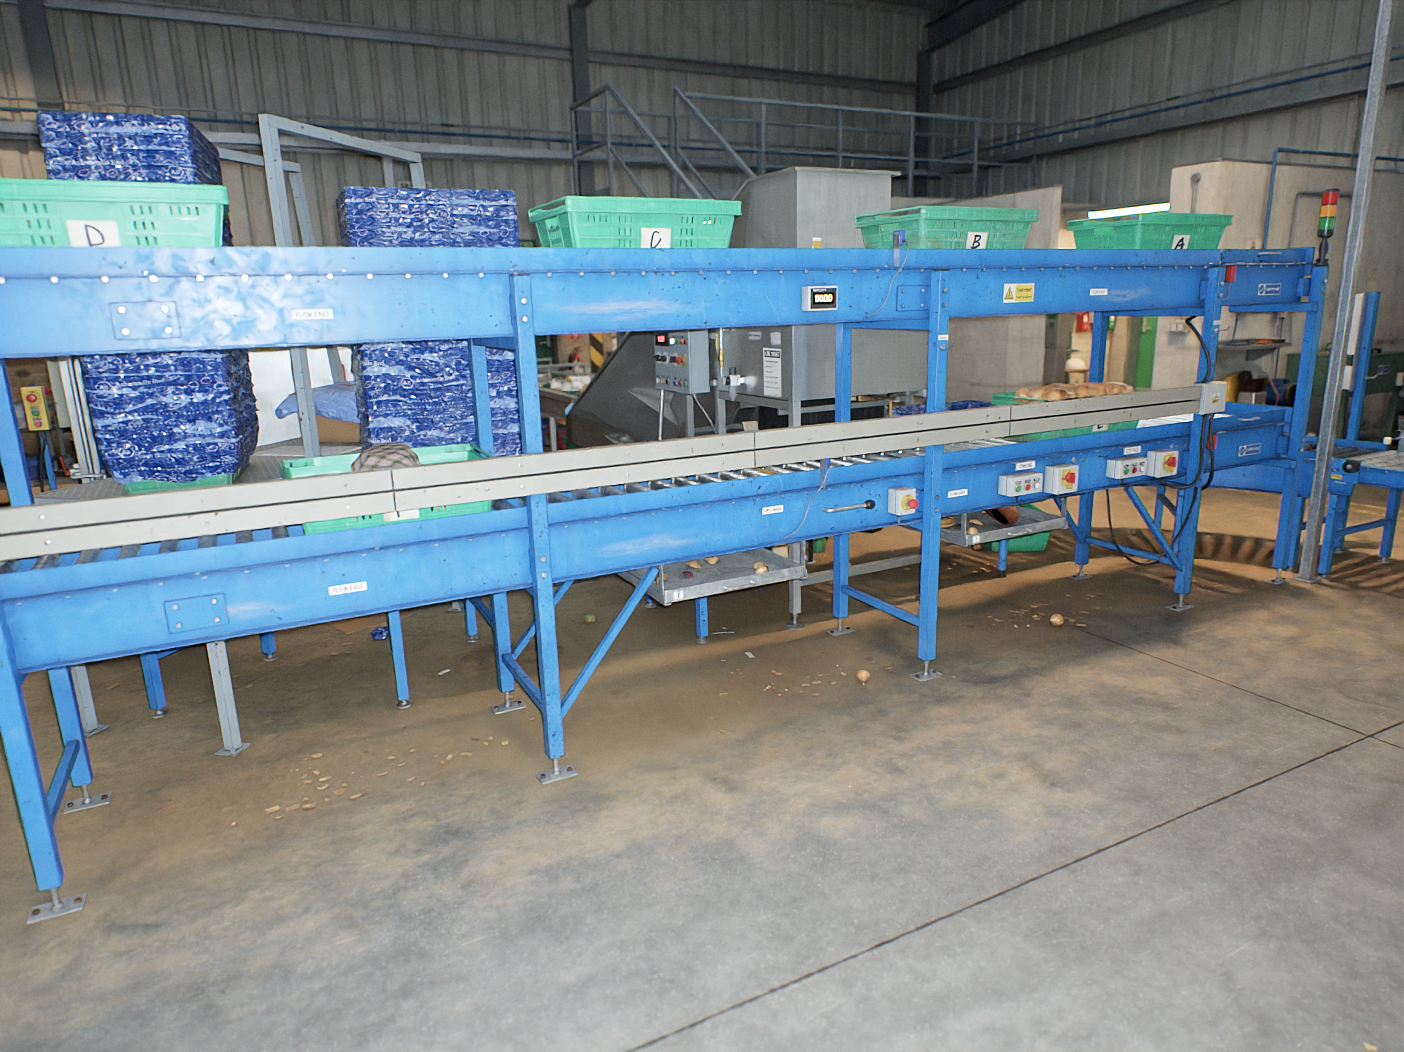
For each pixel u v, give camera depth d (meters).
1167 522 5.861
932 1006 1.922
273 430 4.751
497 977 2.040
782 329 3.888
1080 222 4.140
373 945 2.154
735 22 12.179
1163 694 3.372
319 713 3.412
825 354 3.917
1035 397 3.934
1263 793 2.695
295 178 4.205
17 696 2.162
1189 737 3.044
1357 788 2.707
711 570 3.364
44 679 3.809
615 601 4.605
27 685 3.751
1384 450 4.808
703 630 3.991
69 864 2.509
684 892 2.316
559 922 2.217
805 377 3.894
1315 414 7.855
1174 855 2.412
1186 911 2.193
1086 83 11.426
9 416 2.510
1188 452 4.120
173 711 3.464
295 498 2.310
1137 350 11.386
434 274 2.480
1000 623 4.146
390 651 4.013
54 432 9.563
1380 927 2.120
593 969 2.057
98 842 2.611
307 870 2.452
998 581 4.750
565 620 4.347
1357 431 4.996
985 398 9.042
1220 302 3.923
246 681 3.729
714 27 12.084
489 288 2.556
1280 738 3.020
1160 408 3.806
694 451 2.817
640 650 3.944
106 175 2.760
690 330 4.400
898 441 3.187
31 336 2.098
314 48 9.989
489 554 2.717
